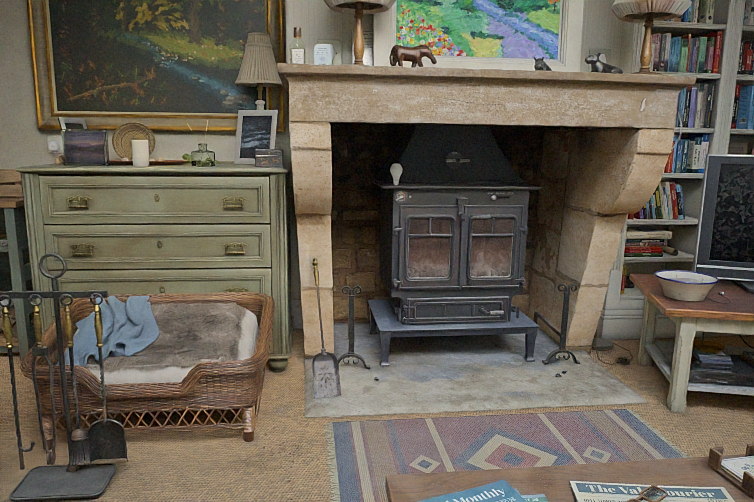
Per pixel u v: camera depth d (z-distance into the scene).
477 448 2.151
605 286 2.987
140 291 2.674
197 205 2.630
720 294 2.584
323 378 2.552
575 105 2.413
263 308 2.501
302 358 3.023
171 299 2.602
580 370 2.862
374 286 3.513
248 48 2.960
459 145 2.997
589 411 2.457
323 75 2.255
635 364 2.998
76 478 1.890
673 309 2.365
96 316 1.809
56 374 1.994
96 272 2.634
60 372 1.870
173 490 1.873
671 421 2.384
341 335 3.326
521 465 2.040
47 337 2.210
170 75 3.145
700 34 3.293
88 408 2.066
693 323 2.387
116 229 2.606
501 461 2.065
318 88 2.281
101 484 1.859
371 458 2.074
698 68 3.167
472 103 2.363
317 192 2.450
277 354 2.809
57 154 3.173
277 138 3.293
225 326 2.362
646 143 2.484
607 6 2.811
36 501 1.801
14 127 3.121
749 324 2.353
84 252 2.611
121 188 2.576
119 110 3.149
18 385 2.639
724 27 3.132
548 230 3.384
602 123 2.441
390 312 3.126
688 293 2.456
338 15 2.677
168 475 1.956
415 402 2.490
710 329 2.386
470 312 2.942
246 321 2.468
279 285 2.747
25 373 2.009
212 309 2.472
